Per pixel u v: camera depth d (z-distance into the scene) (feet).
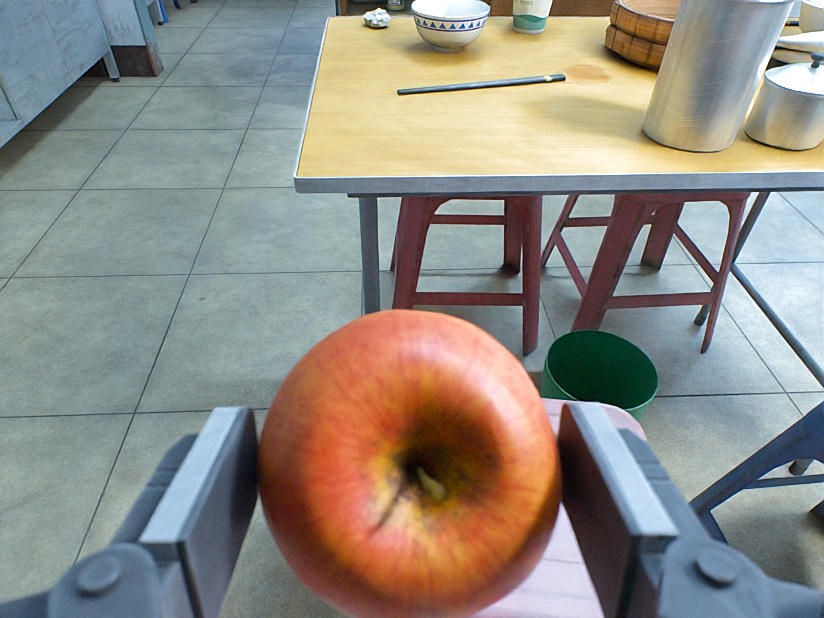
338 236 5.719
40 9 6.784
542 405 0.360
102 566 0.234
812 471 3.725
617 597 0.277
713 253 5.593
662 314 4.888
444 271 5.305
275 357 4.430
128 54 8.817
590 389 3.975
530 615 1.652
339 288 5.090
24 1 6.481
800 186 1.923
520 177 1.842
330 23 3.153
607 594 0.291
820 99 1.877
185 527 0.264
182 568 0.264
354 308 4.886
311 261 5.392
